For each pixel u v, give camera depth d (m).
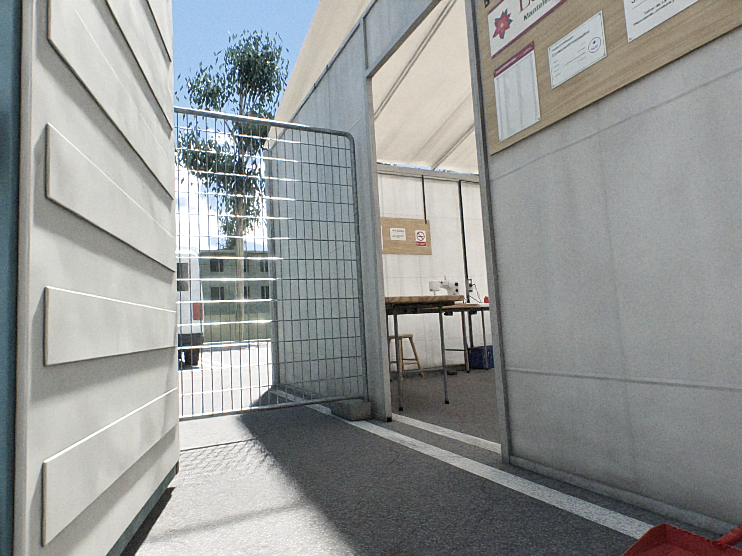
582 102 1.490
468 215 6.103
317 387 3.775
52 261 0.796
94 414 0.952
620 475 1.400
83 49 0.950
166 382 1.577
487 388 3.792
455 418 2.691
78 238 0.906
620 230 1.394
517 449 1.781
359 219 3.035
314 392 3.840
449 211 5.976
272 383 4.816
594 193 1.474
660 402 1.290
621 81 1.370
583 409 1.515
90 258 0.961
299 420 2.894
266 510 1.464
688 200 1.218
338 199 3.341
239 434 2.589
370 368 2.908
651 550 1.081
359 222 3.036
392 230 5.544
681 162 1.233
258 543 1.238
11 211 0.705
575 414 1.543
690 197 1.213
